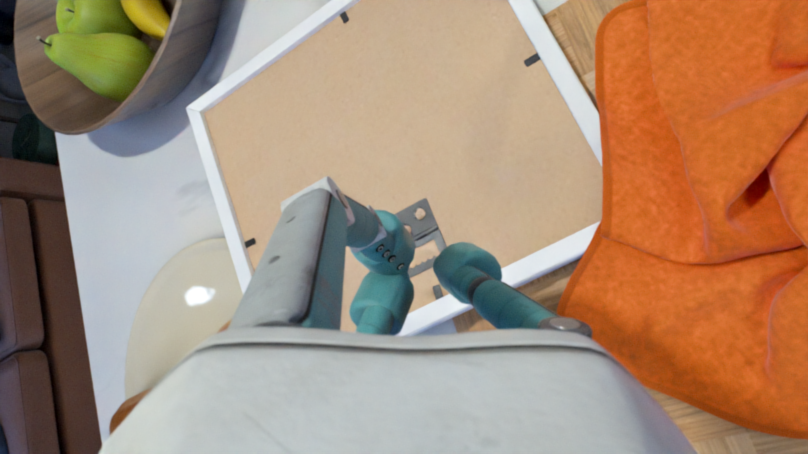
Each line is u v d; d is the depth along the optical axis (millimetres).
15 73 2480
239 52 502
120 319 568
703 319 288
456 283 204
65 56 470
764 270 269
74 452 1709
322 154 395
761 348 276
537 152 330
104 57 486
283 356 50
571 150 321
